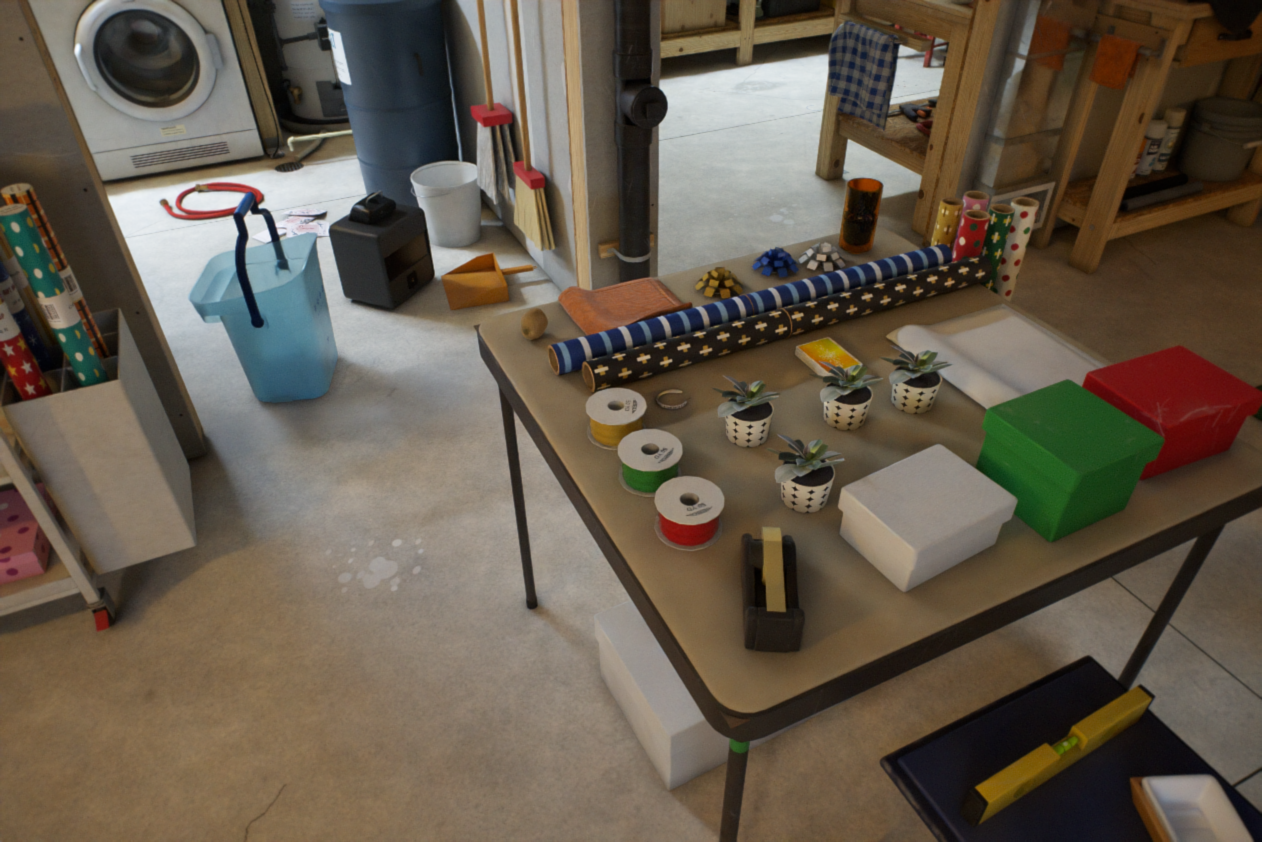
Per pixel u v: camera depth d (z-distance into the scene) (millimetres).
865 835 1455
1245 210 3273
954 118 2876
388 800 1516
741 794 986
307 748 1599
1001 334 1377
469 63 3201
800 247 1636
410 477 2204
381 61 3074
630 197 2277
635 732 1604
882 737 1600
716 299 1483
